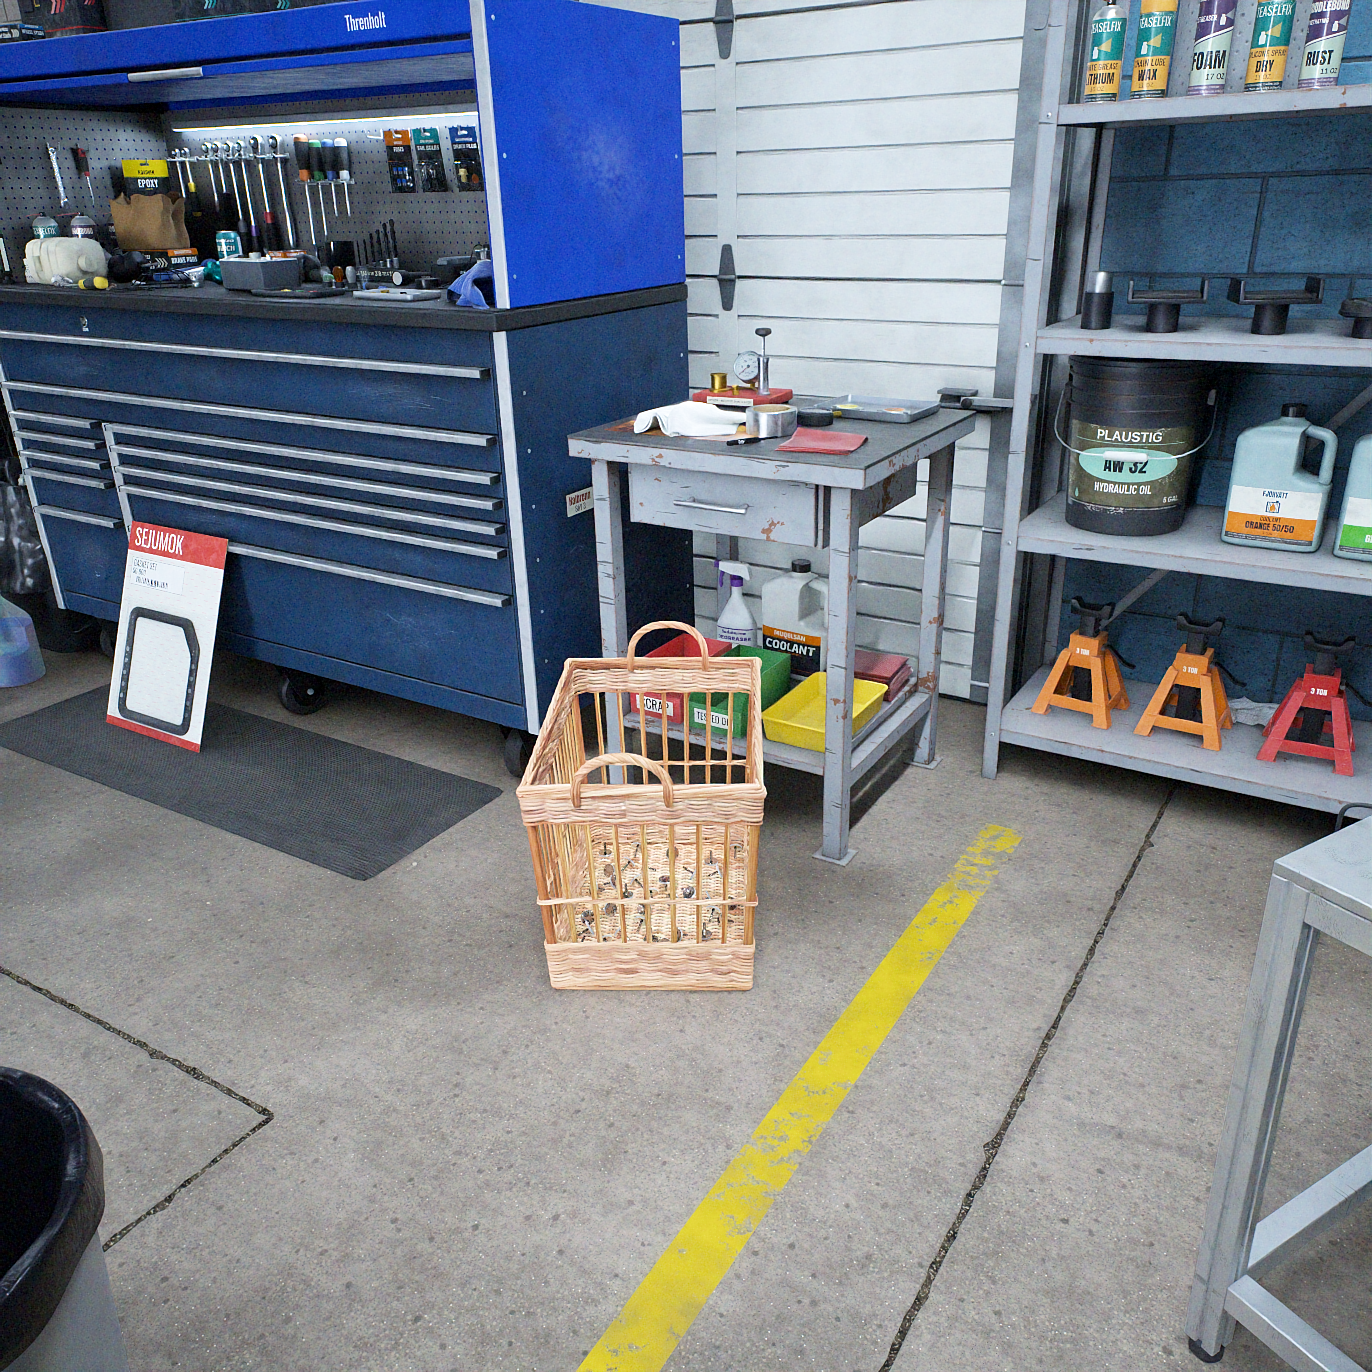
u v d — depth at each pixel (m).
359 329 2.587
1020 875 2.485
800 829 2.682
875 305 3.031
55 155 3.376
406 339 2.525
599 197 2.550
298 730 3.232
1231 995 2.113
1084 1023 2.051
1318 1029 2.027
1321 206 2.507
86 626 3.641
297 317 2.631
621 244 2.647
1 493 3.555
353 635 2.970
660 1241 1.653
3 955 2.321
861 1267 1.607
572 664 2.467
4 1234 1.168
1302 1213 1.507
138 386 3.074
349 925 2.379
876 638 3.374
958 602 3.199
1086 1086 1.911
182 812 2.827
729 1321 1.537
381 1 2.276
